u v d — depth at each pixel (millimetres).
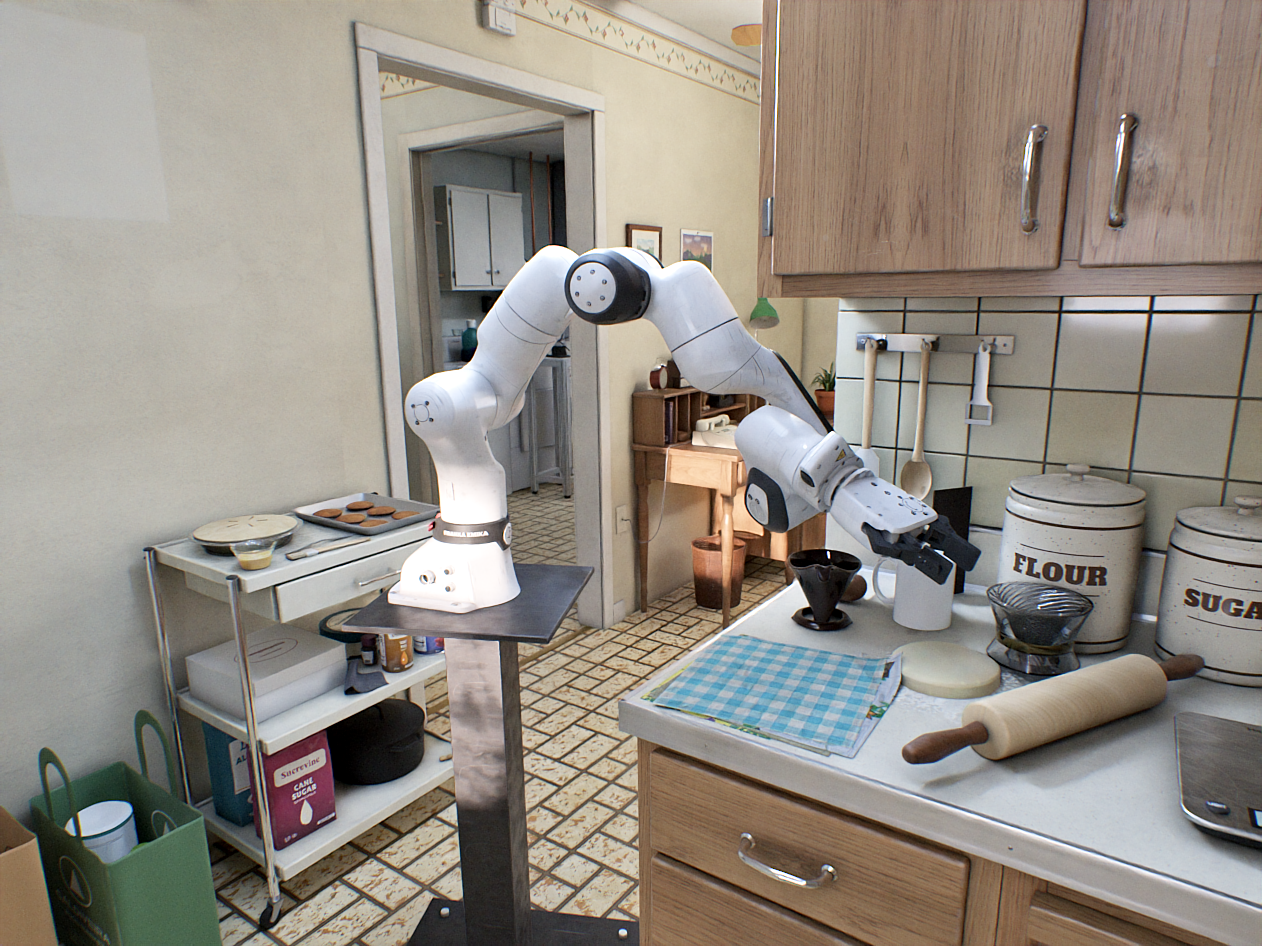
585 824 2219
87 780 1868
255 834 1978
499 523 1385
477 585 1373
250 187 2032
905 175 974
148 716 1780
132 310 1848
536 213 6815
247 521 1938
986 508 1296
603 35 3035
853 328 1362
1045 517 1064
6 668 1735
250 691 1743
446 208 5662
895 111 967
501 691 1431
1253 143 788
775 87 1059
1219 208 812
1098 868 699
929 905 818
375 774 2162
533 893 1963
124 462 1874
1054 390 1208
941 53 926
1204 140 809
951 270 967
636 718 968
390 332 2413
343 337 2303
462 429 1285
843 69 991
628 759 2528
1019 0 874
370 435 2419
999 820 745
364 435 2402
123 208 1807
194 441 1999
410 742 2205
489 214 5960
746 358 1169
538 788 2384
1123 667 912
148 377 1894
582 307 1151
